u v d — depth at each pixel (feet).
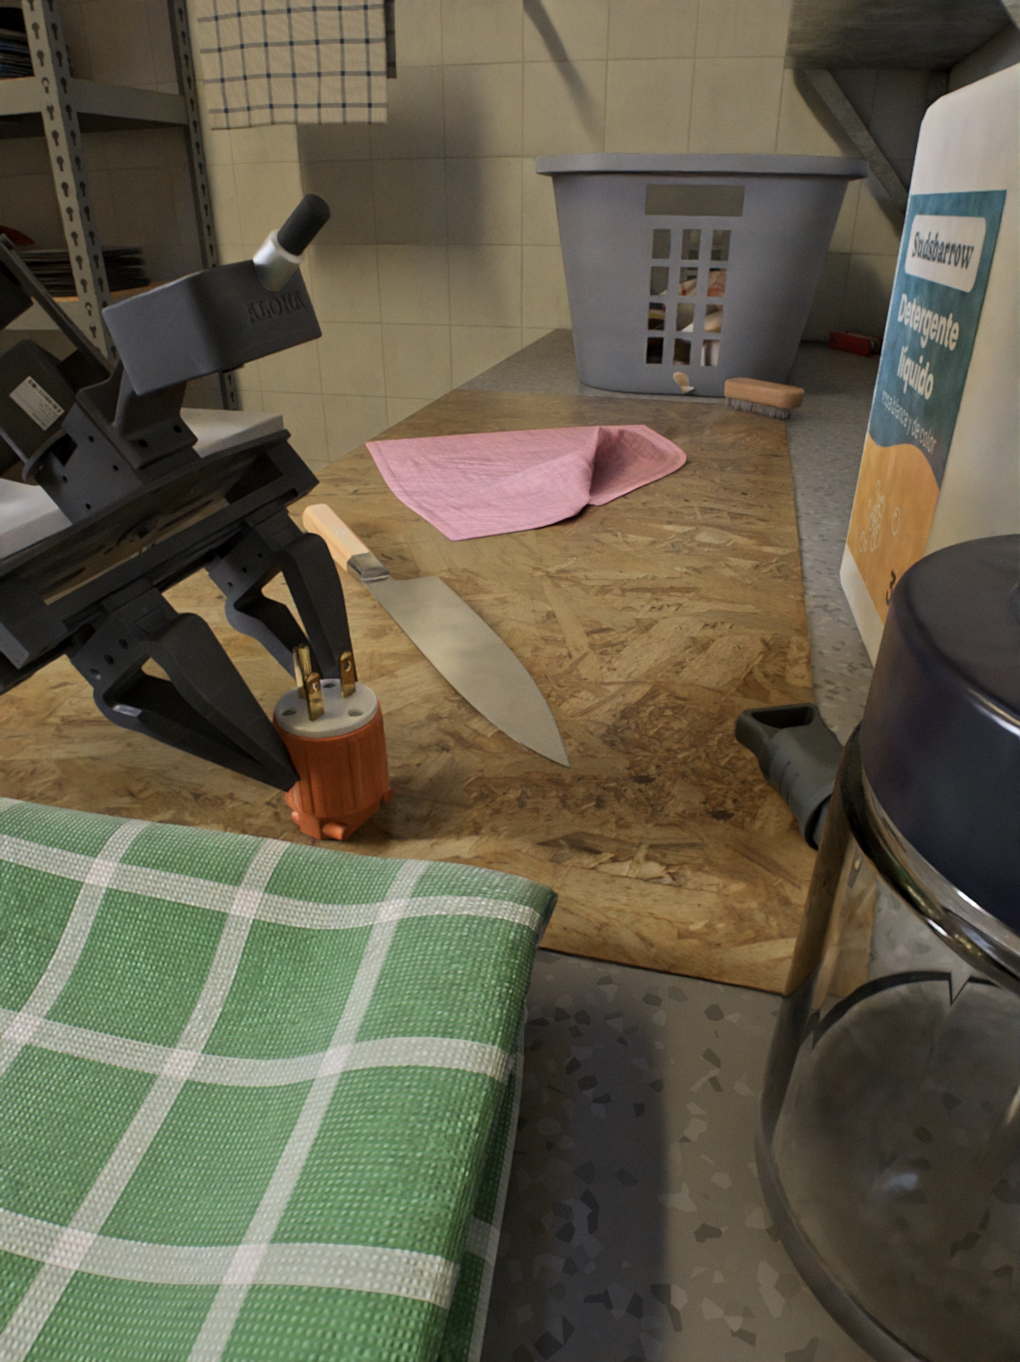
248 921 0.742
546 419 3.100
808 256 3.170
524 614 1.636
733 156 2.913
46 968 0.723
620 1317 0.599
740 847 1.048
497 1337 0.588
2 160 5.768
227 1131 0.592
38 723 1.291
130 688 0.977
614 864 1.021
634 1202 0.674
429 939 0.678
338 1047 0.617
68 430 0.897
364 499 2.264
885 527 1.385
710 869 1.013
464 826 1.083
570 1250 0.641
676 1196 0.678
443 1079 0.558
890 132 4.475
